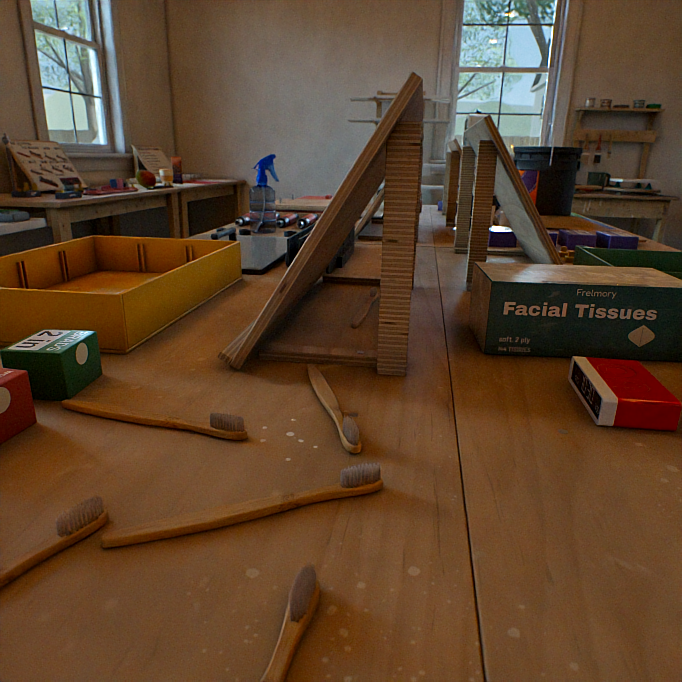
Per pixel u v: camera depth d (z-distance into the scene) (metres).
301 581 0.260
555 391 0.520
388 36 4.401
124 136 4.062
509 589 0.277
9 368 0.469
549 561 0.297
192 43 4.622
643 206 3.966
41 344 0.480
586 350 0.605
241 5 4.474
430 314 0.770
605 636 0.250
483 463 0.393
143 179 3.451
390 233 0.504
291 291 0.548
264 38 4.532
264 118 4.741
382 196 1.412
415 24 4.347
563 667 0.234
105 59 3.883
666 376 0.563
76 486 0.355
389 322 0.532
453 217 1.800
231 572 0.285
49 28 3.305
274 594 0.271
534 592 0.276
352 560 0.295
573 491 0.362
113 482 0.360
